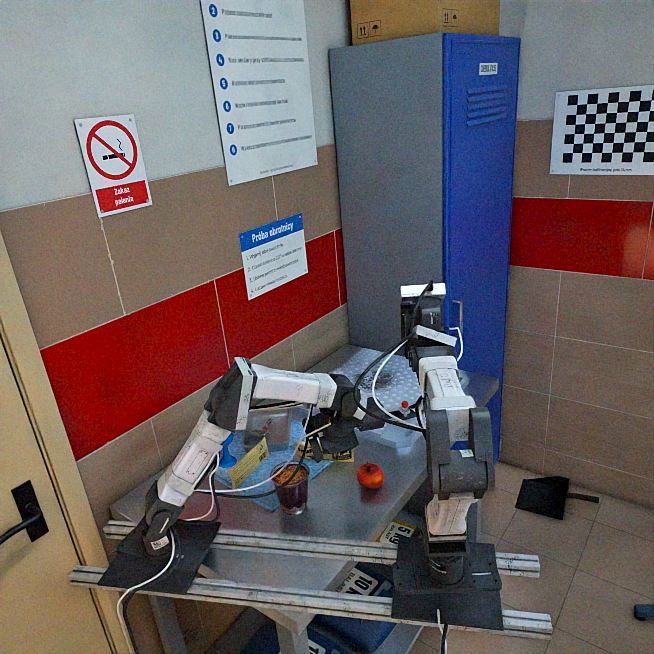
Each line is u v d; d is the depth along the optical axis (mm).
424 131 1691
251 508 1331
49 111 1118
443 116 1643
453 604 996
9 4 1027
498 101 1926
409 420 1586
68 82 1139
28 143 1096
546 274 2312
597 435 2443
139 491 1428
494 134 1954
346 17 1839
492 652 1877
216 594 1077
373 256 1978
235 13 1452
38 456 1225
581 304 2271
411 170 1765
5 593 1218
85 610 1399
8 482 1181
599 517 2402
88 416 1307
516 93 2057
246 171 1583
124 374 1369
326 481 1401
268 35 1560
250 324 1712
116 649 1490
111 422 1362
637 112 1911
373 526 1242
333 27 1794
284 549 1184
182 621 1695
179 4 1318
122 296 1326
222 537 1208
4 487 1175
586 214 2132
